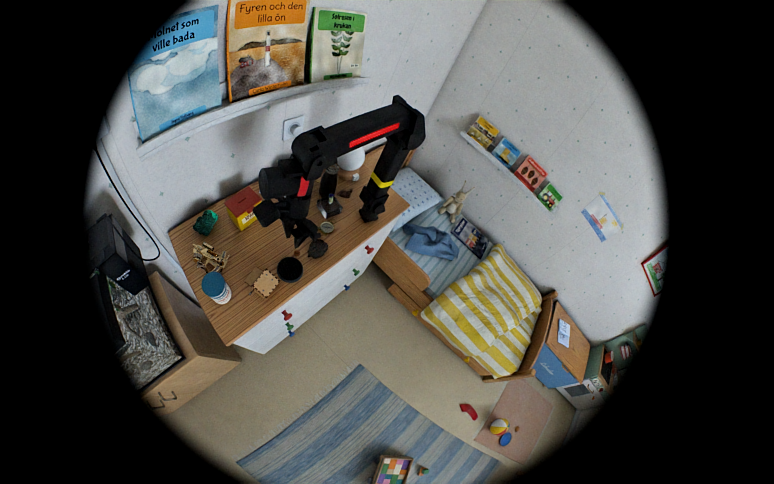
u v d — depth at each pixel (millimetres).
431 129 1560
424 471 797
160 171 425
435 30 808
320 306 1187
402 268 1287
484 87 1147
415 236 1357
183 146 448
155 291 498
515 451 943
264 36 374
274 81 484
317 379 1091
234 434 711
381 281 1575
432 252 1383
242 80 414
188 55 267
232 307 526
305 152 394
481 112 1253
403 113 460
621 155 718
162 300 497
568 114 874
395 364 1269
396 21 637
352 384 1125
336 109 847
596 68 592
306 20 417
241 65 385
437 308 1184
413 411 1100
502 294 1302
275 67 458
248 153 674
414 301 1382
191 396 668
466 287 1248
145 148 284
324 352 1198
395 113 458
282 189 419
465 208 1705
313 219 766
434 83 1230
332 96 772
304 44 469
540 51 782
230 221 661
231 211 595
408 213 1411
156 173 416
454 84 1263
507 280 1379
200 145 496
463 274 1385
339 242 748
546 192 1172
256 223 690
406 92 1107
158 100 272
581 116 819
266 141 701
